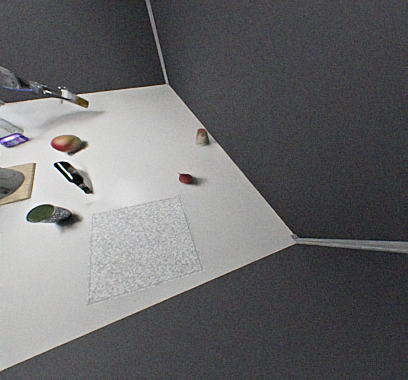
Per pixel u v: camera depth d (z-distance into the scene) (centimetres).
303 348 14.9
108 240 51.9
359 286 20.8
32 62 87.6
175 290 44.6
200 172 71.1
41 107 99.4
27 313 40.7
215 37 45.4
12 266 46.9
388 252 26.6
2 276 45.4
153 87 120.9
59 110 97.9
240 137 58.6
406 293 17.0
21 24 74.2
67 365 27.1
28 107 98.9
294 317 19.3
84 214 57.4
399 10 16.3
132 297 43.4
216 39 45.4
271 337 17.6
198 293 39.1
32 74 92.3
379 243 27.8
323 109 27.5
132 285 44.7
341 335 14.9
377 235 28.9
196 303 33.6
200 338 21.7
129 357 23.1
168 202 61.0
